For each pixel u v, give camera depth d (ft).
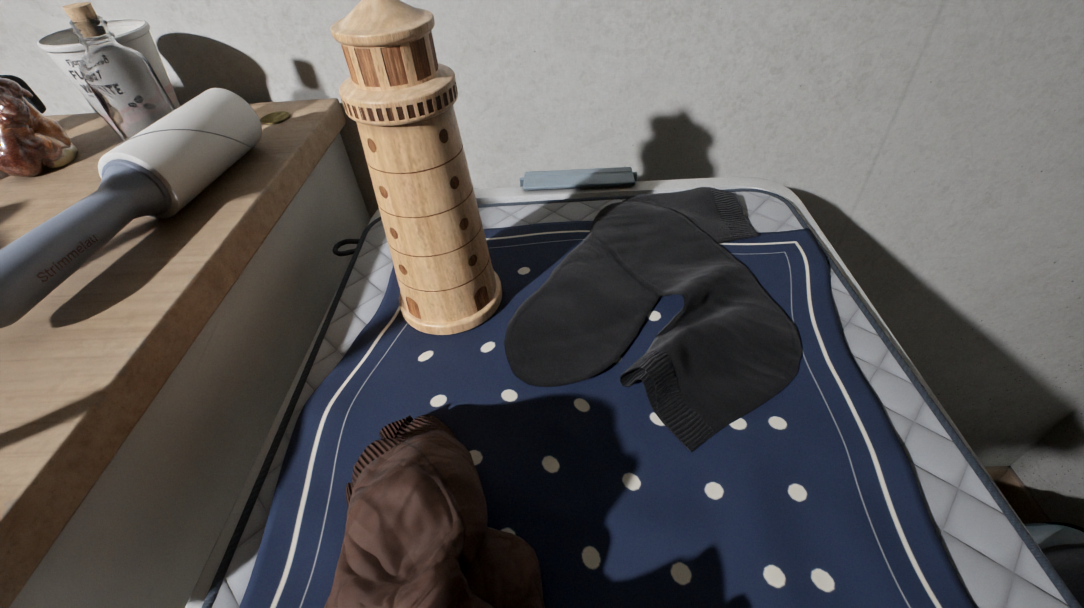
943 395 2.586
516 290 1.093
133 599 0.756
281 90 1.499
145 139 0.959
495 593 0.561
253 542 0.725
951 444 0.774
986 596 0.623
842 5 1.351
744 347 0.912
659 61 1.448
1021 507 2.999
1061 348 2.334
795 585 0.639
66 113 1.544
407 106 0.710
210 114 1.078
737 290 1.035
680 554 0.675
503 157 1.653
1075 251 1.937
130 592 0.751
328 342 1.014
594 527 0.706
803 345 0.925
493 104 1.531
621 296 1.041
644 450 0.793
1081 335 2.272
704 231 1.195
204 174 1.039
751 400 0.837
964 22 1.381
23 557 0.578
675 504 0.726
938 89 1.507
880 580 0.635
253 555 0.711
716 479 0.750
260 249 1.114
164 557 0.816
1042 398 2.609
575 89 1.501
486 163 1.668
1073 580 1.939
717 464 0.768
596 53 1.432
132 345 0.752
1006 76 1.481
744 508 0.712
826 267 1.079
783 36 1.403
